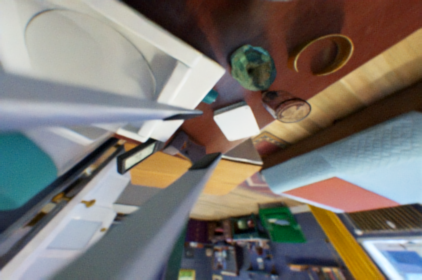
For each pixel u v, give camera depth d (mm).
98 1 101
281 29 163
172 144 246
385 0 142
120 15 106
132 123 221
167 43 119
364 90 1072
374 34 163
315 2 145
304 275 2636
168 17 160
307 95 226
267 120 271
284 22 158
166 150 250
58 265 1207
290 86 216
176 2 150
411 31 159
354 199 1415
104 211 1655
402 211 2187
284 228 3052
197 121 282
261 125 282
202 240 4573
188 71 136
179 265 2175
